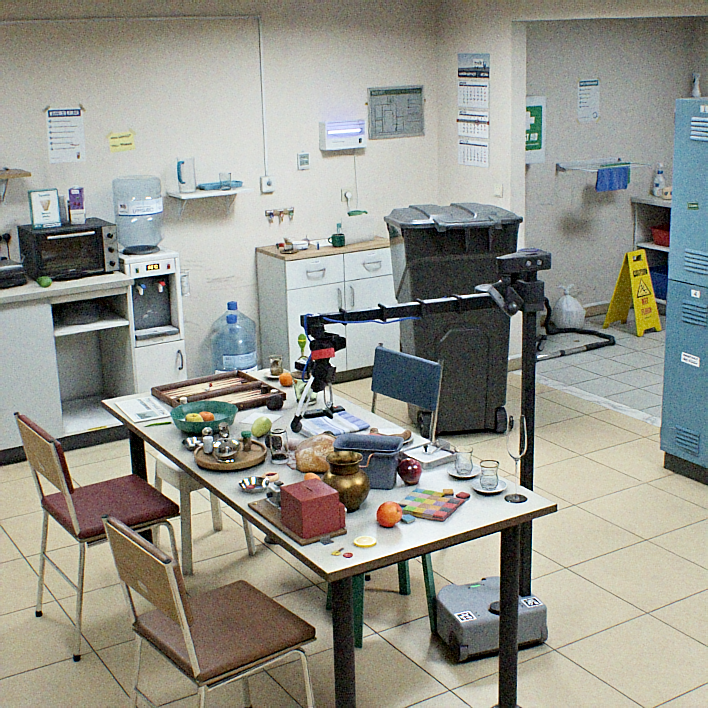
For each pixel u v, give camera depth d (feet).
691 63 28.239
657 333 26.497
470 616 12.801
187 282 21.030
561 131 26.453
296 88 22.558
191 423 12.987
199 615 10.831
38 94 19.886
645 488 17.575
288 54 22.301
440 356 19.551
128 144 20.959
